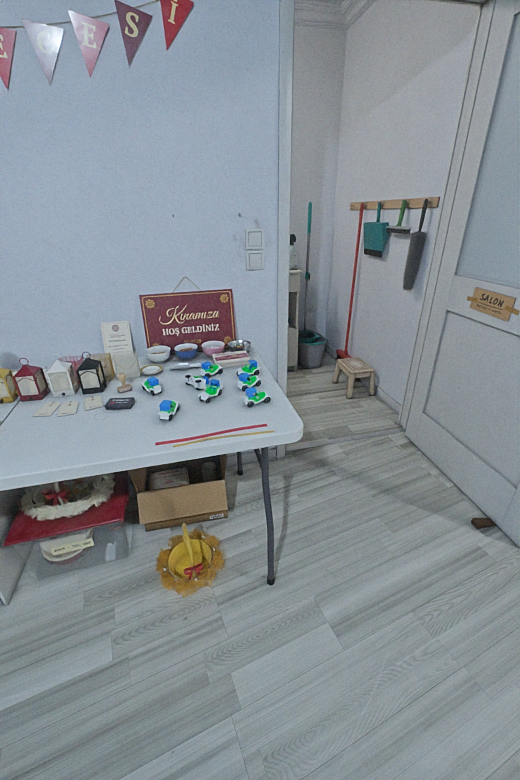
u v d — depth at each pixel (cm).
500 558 140.3
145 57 112.5
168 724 96.5
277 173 136.5
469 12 152.6
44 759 90.6
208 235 140.4
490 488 155.5
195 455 92.8
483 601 125.1
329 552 144.5
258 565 139.8
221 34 114.4
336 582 132.7
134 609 125.0
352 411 245.8
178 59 114.6
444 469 184.5
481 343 153.6
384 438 215.9
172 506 146.9
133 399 113.0
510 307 135.8
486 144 140.2
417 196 198.3
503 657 109.3
